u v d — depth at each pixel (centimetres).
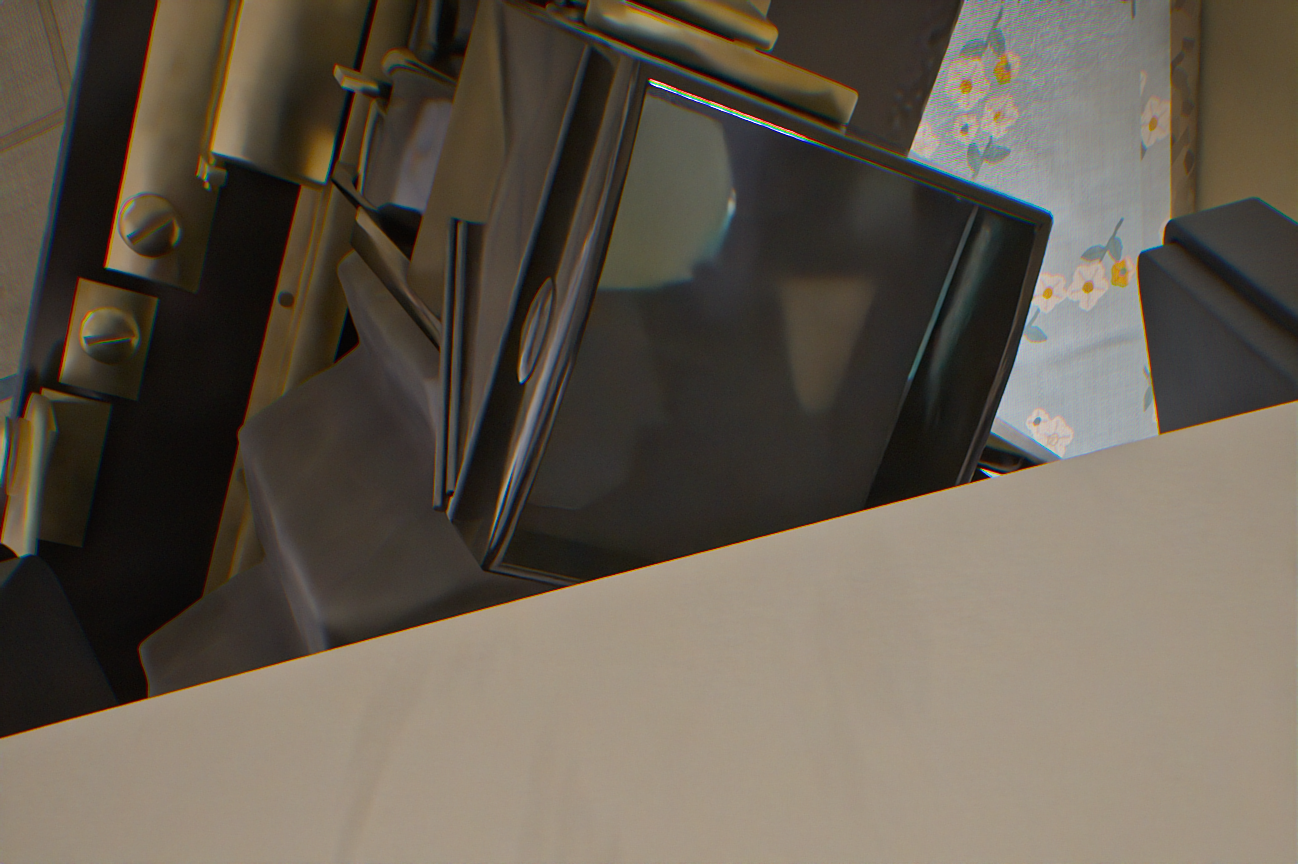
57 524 16.7
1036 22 21.7
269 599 14.2
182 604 17.6
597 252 7.3
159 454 16.8
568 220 7.6
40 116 18.5
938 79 21.6
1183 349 10.4
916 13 17.4
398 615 10.9
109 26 14.9
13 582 11.0
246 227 16.1
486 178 8.6
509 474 7.8
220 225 16.0
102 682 11.9
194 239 15.9
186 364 16.5
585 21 8.8
